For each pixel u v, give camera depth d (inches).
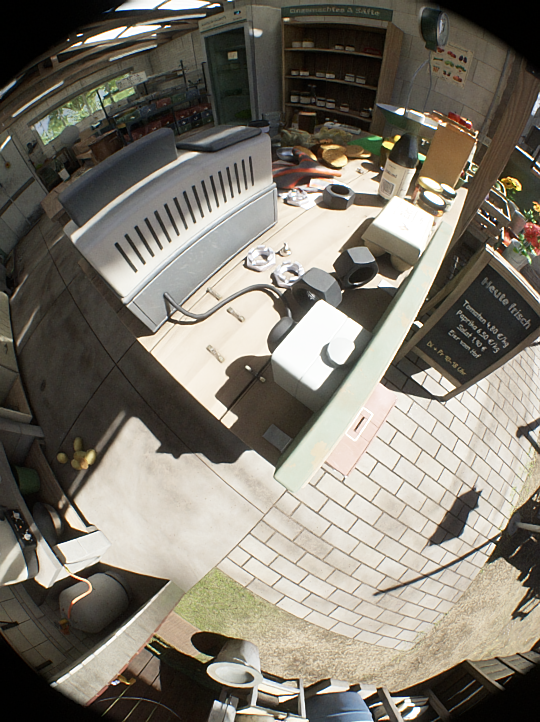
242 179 10.13
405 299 6.46
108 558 33.98
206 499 40.61
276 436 10.80
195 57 68.81
